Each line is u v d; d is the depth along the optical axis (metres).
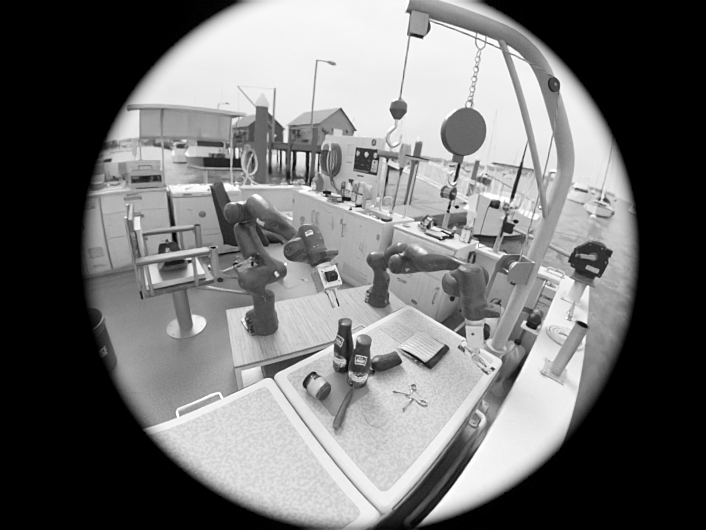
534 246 1.093
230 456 0.588
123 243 2.250
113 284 2.111
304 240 0.968
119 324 1.669
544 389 0.750
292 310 1.503
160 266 1.517
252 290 1.132
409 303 2.301
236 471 0.553
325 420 0.745
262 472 0.568
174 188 2.664
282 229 1.110
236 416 0.704
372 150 2.794
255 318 1.241
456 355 1.102
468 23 0.706
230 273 2.702
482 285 0.780
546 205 1.009
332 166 3.136
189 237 2.729
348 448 0.670
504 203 1.932
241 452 0.606
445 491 1.017
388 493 0.562
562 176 0.953
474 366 1.046
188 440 0.595
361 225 2.473
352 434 0.713
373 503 0.541
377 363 0.939
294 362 1.394
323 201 2.876
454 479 1.077
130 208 1.363
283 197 4.036
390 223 2.335
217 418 0.684
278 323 1.374
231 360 1.617
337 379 0.901
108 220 2.075
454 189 2.217
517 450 0.546
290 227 1.123
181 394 1.299
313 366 0.945
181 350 1.603
